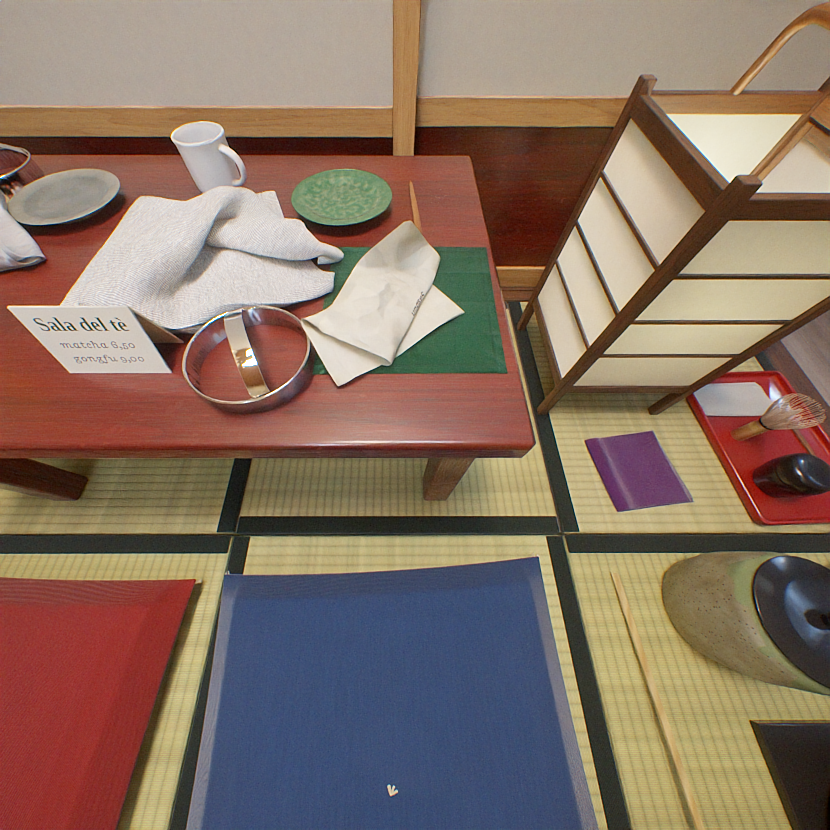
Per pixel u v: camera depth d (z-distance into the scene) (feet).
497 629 1.244
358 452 0.810
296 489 1.725
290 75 1.353
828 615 1.039
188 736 1.269
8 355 0.909
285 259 1.048
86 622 1.259
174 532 1.623
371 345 0.843
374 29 1.239
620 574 1.534
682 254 0.971
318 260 1.087
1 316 0.980
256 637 1.234
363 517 1.655
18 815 1.007
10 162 1.379
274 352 0.916
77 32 1.245
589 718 1.287
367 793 1.041
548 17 1.287
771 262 1.019
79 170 1.298
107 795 1.086
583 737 1.261
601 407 1.968
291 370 0.886
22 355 0.909
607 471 1.740
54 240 1.156
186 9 1.195
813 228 0.919
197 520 1.648
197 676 1.348
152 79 1.363
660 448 1.822
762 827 1.149
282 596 1.321
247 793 1.030
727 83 1.460
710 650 1.266
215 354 0.912
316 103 1.433
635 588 1.506
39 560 1.558
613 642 1.407
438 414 0.822
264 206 1.083
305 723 1.107
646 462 1.786
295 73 1.348
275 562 1.555
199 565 1.549
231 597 1.351
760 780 1.206
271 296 0.944
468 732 1.097
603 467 1.754
